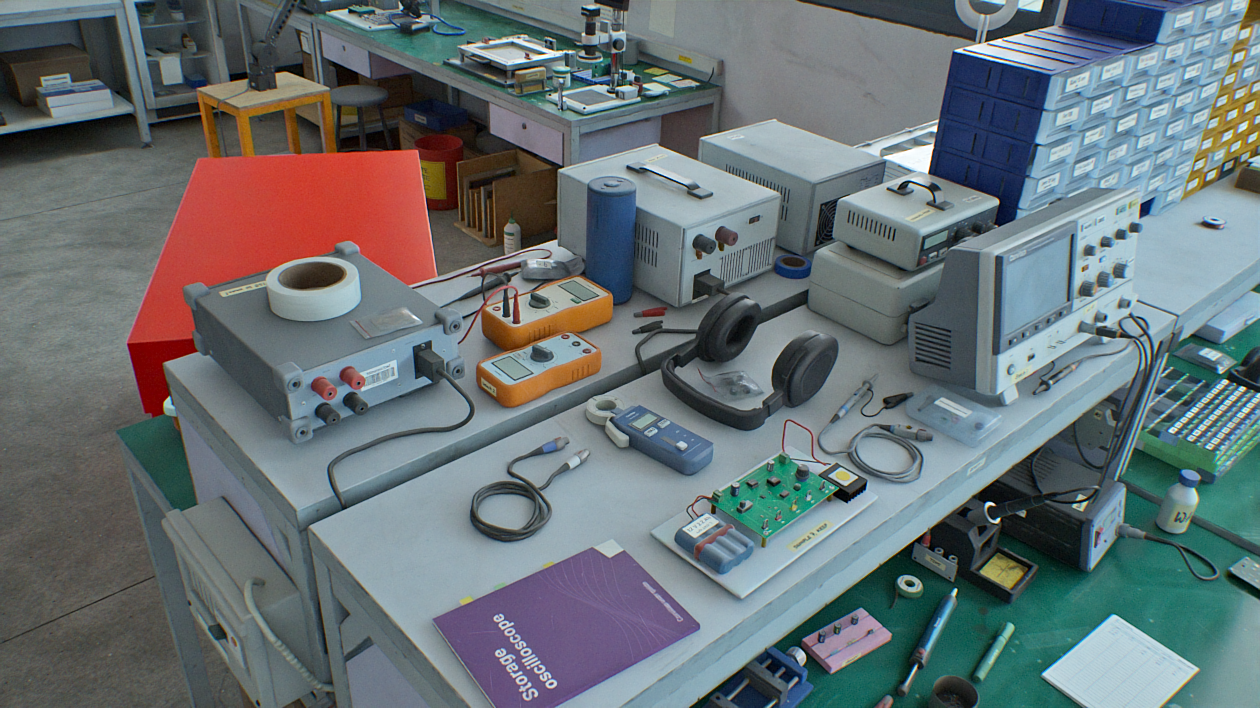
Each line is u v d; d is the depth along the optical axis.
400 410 1.243
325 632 1.134
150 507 1.816
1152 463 1.773
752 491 1.094
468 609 0.954
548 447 1.178
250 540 1.232
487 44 4.107
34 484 2.847
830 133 3.665
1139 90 1.617
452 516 1.080
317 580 1.091
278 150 5.315
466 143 5.001
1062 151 1.497
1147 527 1.634
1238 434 1.768
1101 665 1.367
